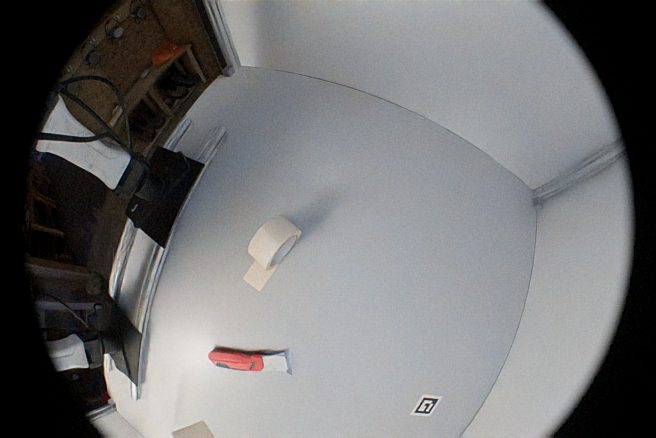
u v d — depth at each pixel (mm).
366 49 343
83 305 741
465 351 338
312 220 397
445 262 382
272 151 428
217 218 395
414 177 420
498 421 206
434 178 421
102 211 1161
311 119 448
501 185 425
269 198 405
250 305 360
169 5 562
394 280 375
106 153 171
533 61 151
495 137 379
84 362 125
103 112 761
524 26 104
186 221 392
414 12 214
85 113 582
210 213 397
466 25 185
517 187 427
